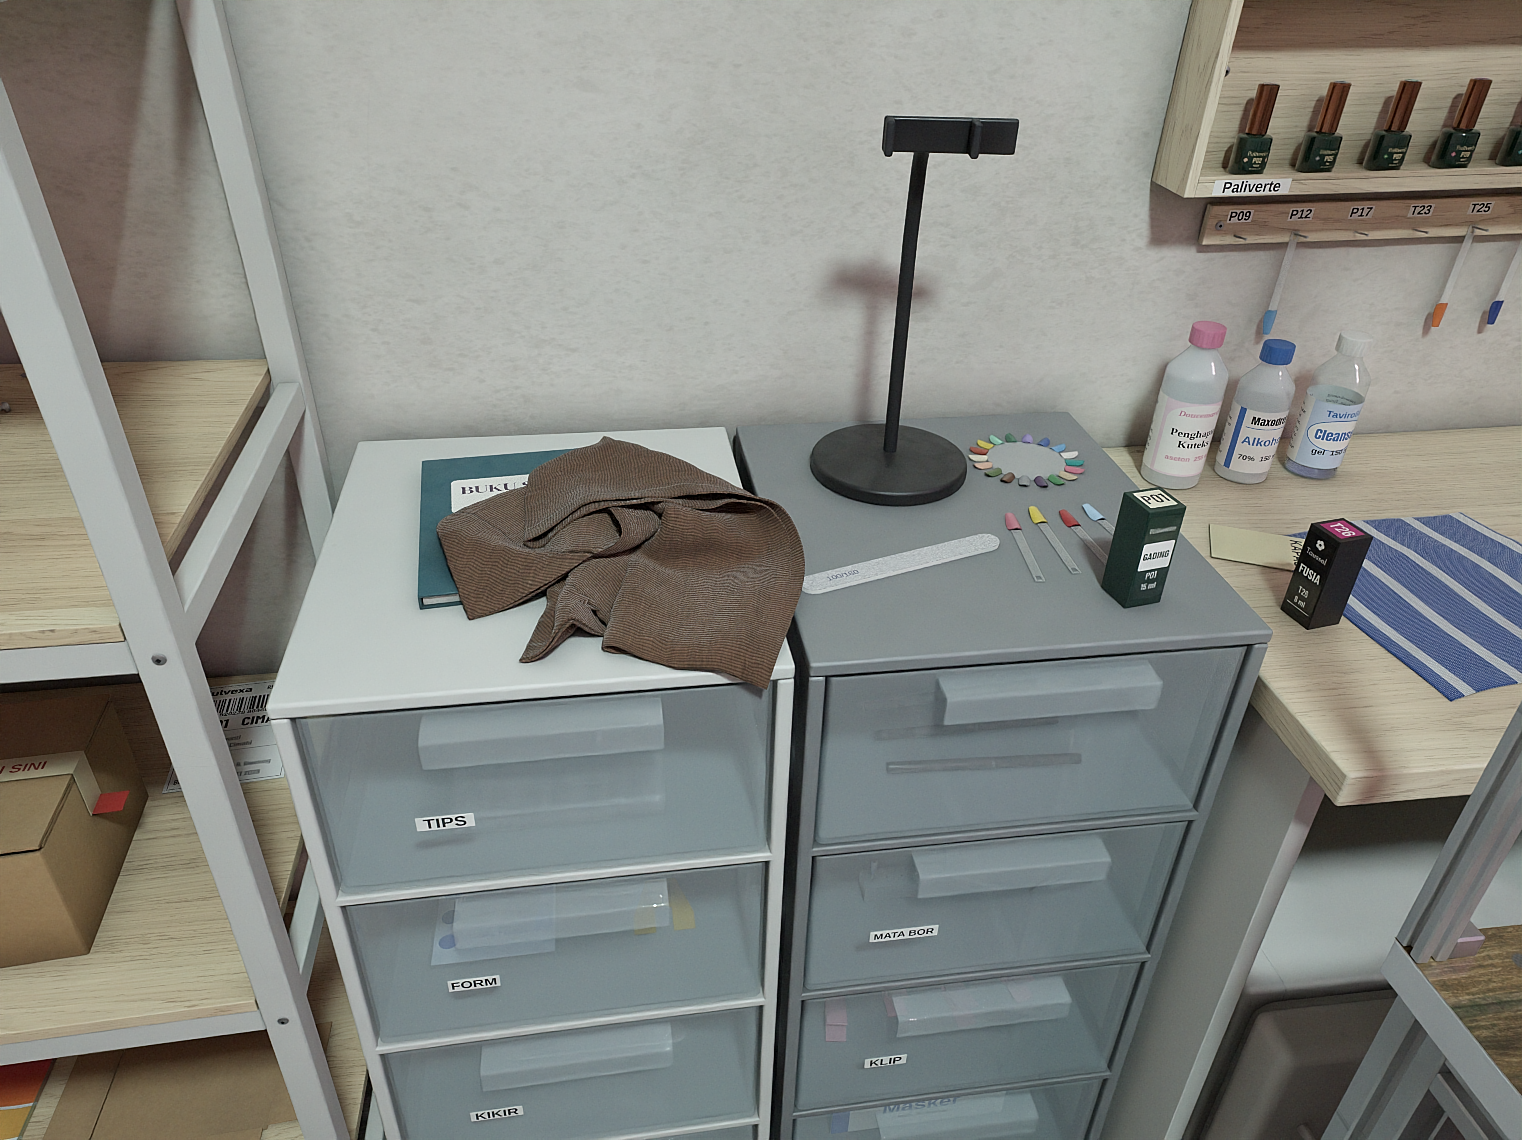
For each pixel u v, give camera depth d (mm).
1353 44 946
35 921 808
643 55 873
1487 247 1085
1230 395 1132
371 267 930
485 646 741
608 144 905
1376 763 741
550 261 949
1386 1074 720
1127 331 1073
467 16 840
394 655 731
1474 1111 653
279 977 794
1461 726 777
